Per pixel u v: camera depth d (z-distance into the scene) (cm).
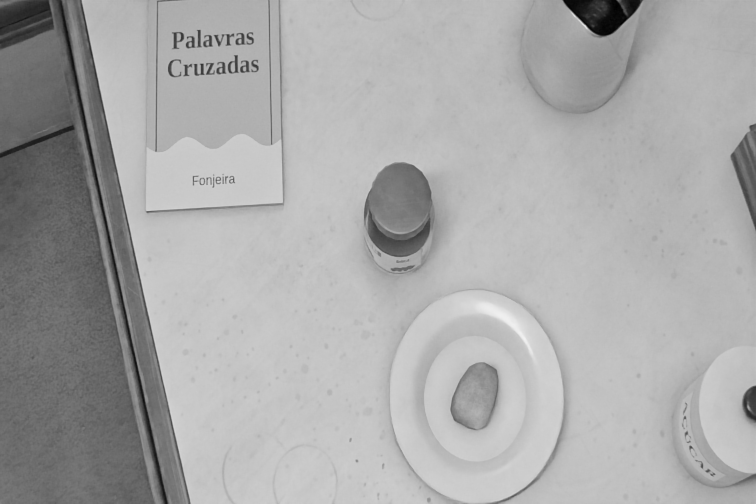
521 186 115.4
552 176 115.7
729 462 98.5
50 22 158.9
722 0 120.3
